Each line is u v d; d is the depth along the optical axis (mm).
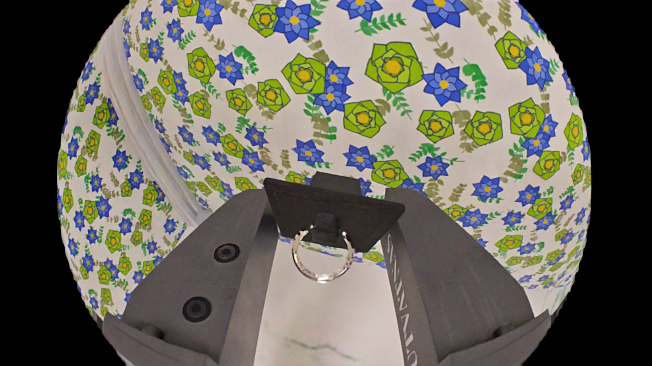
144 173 284
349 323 278
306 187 74
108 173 221
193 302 51
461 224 208
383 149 178
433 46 111
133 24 140
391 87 140
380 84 141
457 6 87
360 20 114
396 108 150
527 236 185
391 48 122
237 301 55
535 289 251
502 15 75
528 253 201
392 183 201
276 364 244
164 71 183
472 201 183
